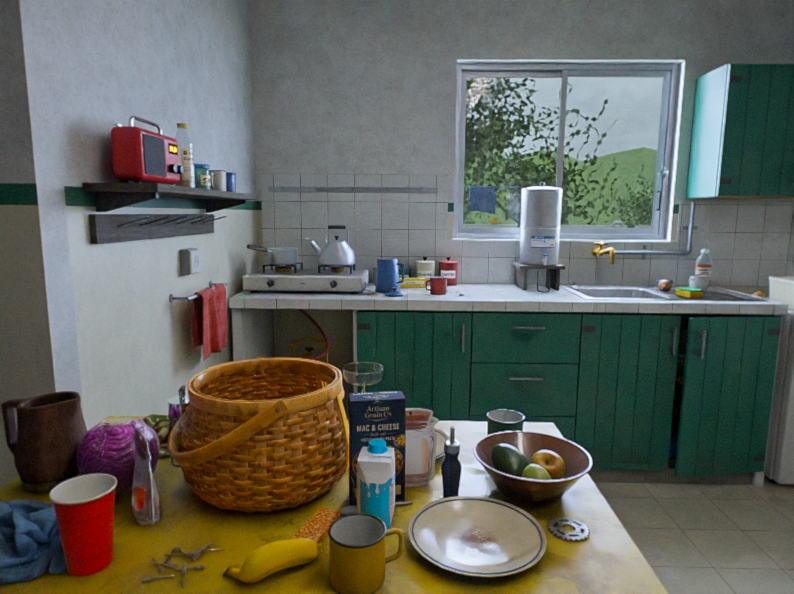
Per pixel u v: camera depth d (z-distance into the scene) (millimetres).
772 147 2627
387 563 861
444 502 1009
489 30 2866
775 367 2499
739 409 2507
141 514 955
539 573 840
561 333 2497
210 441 961
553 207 2740
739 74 2579
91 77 1461
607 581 823
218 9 2406
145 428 1077
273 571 809
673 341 2450
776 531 2248
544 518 992
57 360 1334
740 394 2496
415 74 2908
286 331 3141
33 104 1239
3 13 1196
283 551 815
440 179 2980
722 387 2477
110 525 841
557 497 1028
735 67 2575
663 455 2576
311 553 843
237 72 2676
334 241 2741
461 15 2858
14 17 1197
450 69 2901
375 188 2991
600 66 2948
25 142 1238
